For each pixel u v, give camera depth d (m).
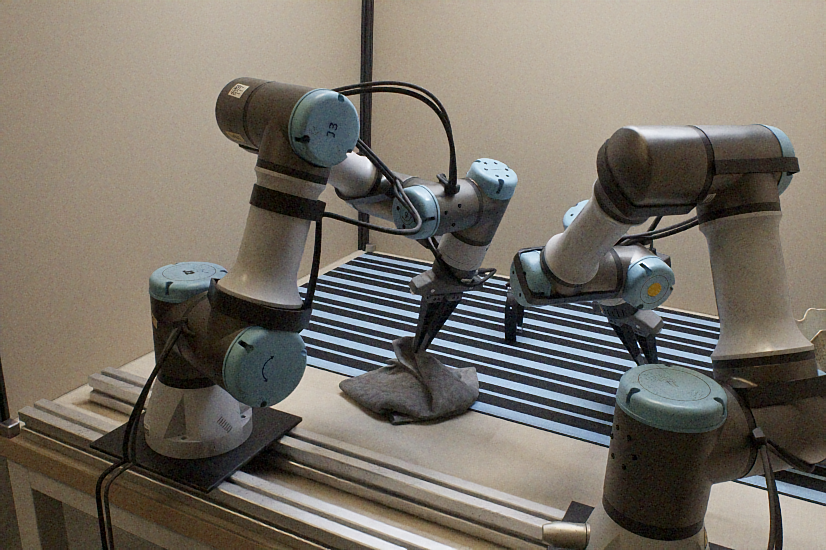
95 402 1.066
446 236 0.988
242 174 1.362
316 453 0.898
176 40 1.160
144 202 1.162
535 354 1.277
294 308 0.768
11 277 0.975
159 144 1.168
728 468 0.628
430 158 1.665
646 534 0.638
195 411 0.859
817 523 0.865
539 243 1.604
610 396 1.144
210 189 1.293
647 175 0.650
